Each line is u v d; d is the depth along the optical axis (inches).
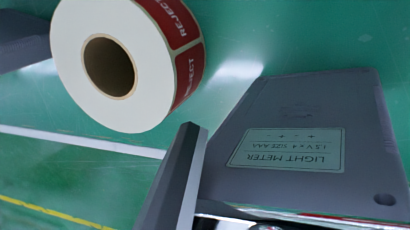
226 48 7.41
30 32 8.23
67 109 10.94
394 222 2.58
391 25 5.84
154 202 2.34
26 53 7.92
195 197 2.54
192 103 8.60
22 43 7.72
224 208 3.24
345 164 3.46
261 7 6.64
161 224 2.12
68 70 7.43
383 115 4.33
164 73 6.33
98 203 72.48
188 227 2.21
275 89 6.28
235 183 3.59
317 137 4.15
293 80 6.56
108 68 7.83
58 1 8.80
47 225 89.47
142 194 63.87
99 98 7.46
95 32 6.55
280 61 7.03
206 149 4.53
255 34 6.97
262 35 6.91
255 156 4.05
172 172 2.68
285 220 2.93
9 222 99.97
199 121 8.80
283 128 4.61
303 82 6.30
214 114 8.47
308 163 3.64
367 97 4.96
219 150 4.41
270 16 6.65
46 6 9.07
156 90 6.63
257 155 4.06
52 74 10.38
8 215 97.56
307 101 5.36
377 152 3.54
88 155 65.02
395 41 5.94
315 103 5.20
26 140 72.10
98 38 7.01
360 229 2.64
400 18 5.73
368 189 3.01
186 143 3.23
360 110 4.59
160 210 2.22
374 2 5.78
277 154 3.98
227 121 5.36
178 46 6.42
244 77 7.58
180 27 6.65
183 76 6.71
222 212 3.23
